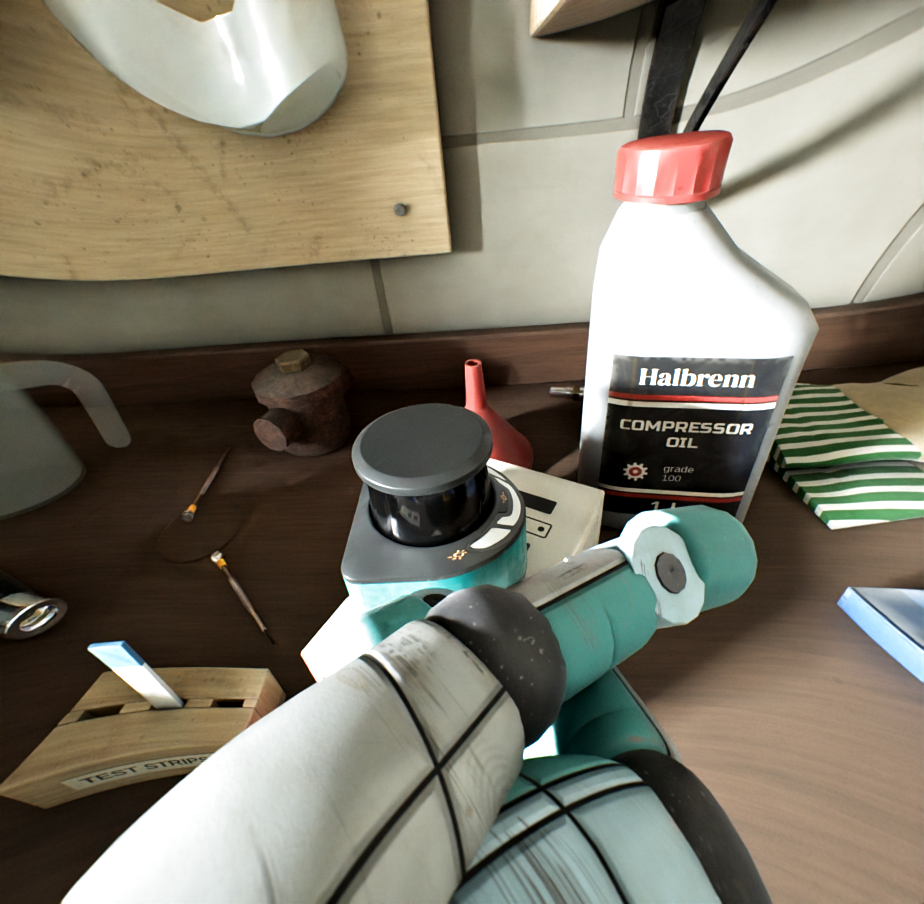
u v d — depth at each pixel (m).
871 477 0.346
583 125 0.382
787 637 0.267
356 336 0.503
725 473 0.289
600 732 0.080
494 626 0.074
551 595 0.084
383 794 0.052
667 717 0.240
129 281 0.483
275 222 0.421
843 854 0.210
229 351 0.504
